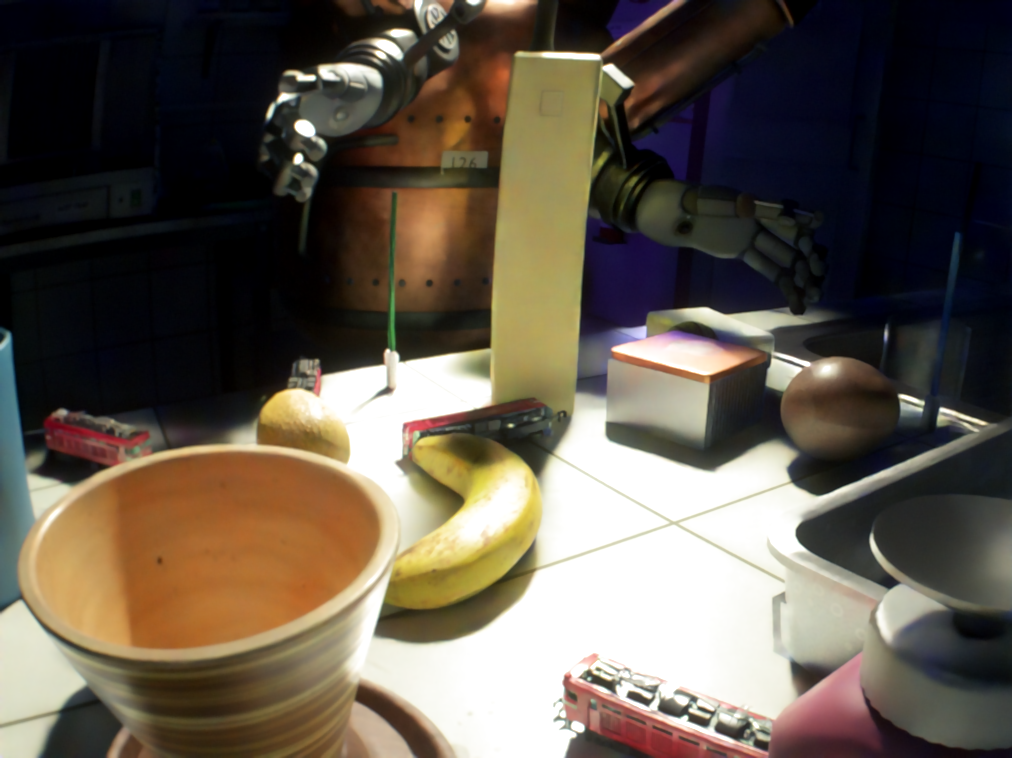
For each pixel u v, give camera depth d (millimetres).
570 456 450
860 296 3257
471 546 294
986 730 129
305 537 177
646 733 225
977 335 1014
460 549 291
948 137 2915
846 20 2807
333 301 719
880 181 3119
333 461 180
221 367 1992
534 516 333
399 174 685
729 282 3352
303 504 177
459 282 747
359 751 171
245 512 174
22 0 1132
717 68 631
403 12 532
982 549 149
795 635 288
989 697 126
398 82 497
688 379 478
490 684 256
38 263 1116
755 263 632
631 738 228
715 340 544
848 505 320
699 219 615
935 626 141
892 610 145
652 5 3730
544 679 265
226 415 420
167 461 162
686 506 412
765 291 3234
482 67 696
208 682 105
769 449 499
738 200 591
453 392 519
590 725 233
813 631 281
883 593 256
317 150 390
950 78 2867
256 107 1899
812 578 266
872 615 147
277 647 113
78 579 125
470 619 290
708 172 3345
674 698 228
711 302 3434
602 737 234
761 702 273
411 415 471
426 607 280
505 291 472
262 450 178
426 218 710
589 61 443
